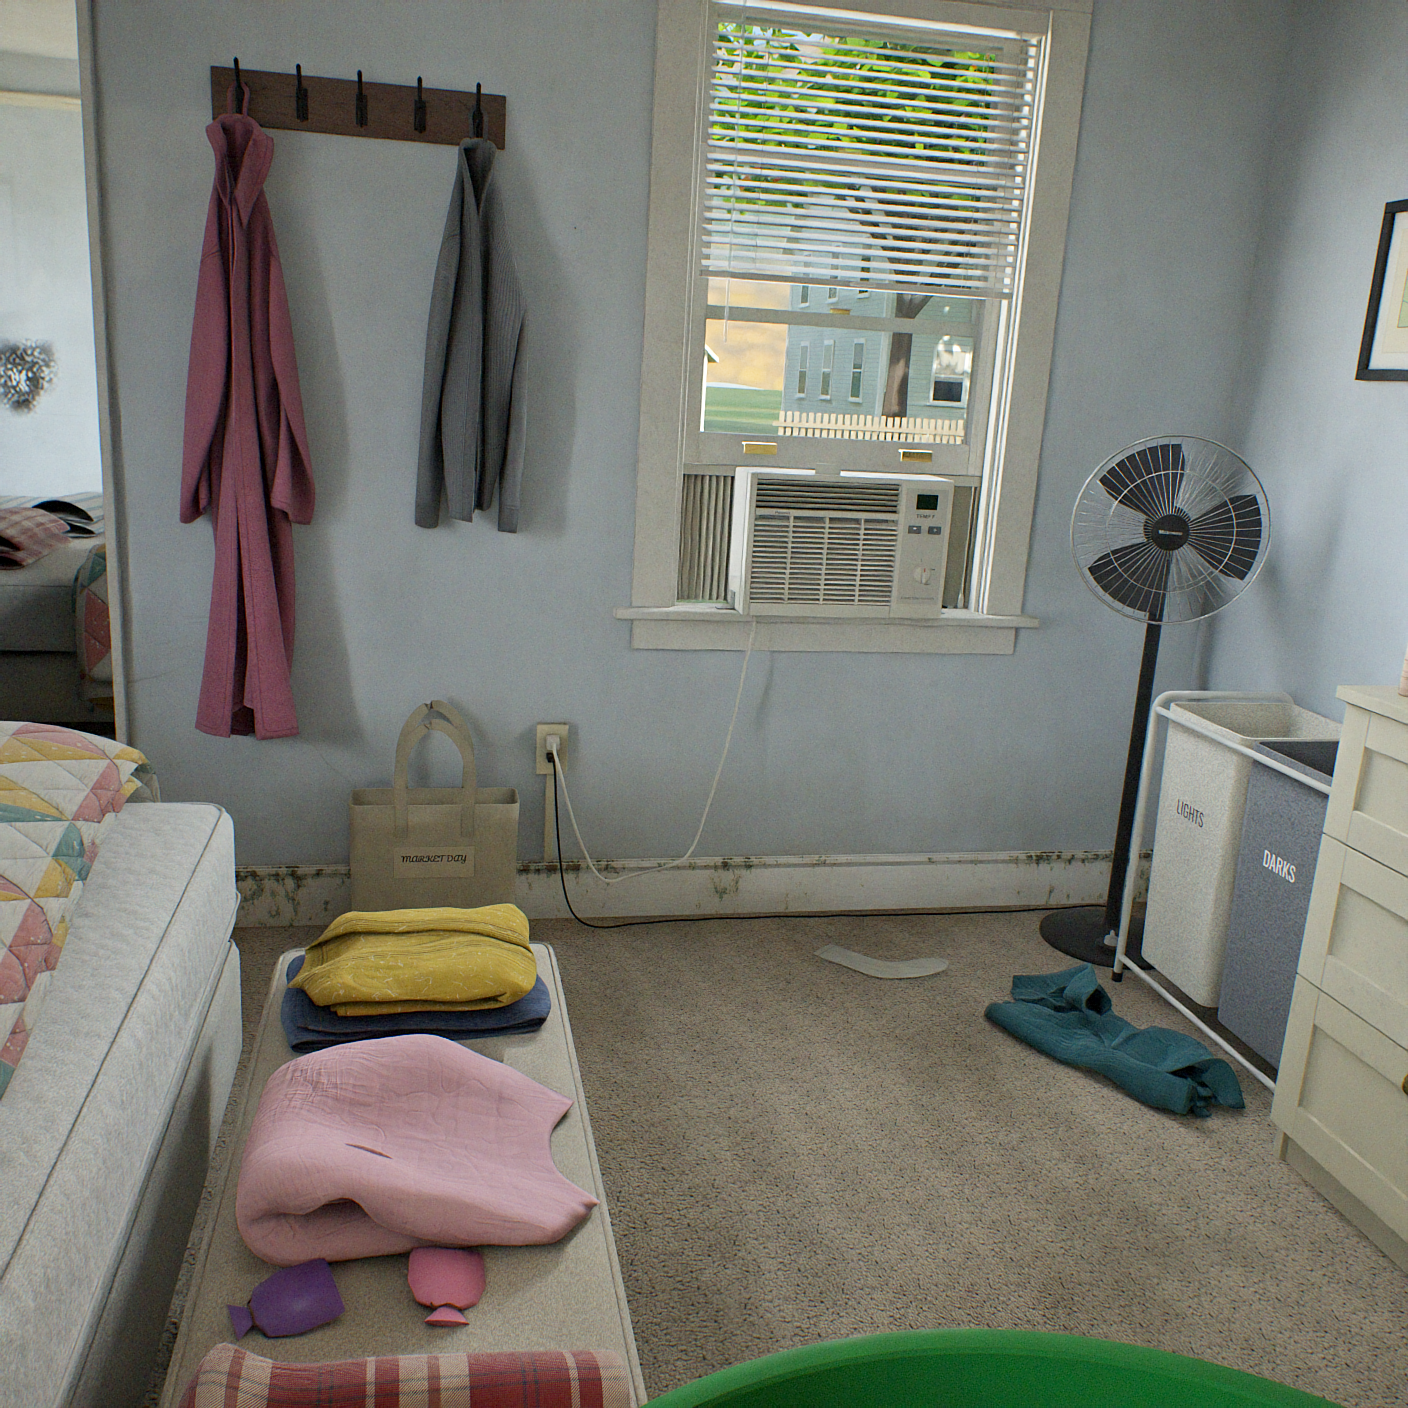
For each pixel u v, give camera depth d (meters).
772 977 2.794
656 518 2.840
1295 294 2.845
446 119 2.556
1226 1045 2.476
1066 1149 2.217
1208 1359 1.746
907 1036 2.573
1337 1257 1.974
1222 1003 2.533
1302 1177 2.176
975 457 3.023
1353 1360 1.760
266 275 2.499
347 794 2.875
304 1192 1.110
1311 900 2.114
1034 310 2.893
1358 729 2.009
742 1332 1.745
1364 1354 1.773
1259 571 2.776
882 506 2.870
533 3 2.552
